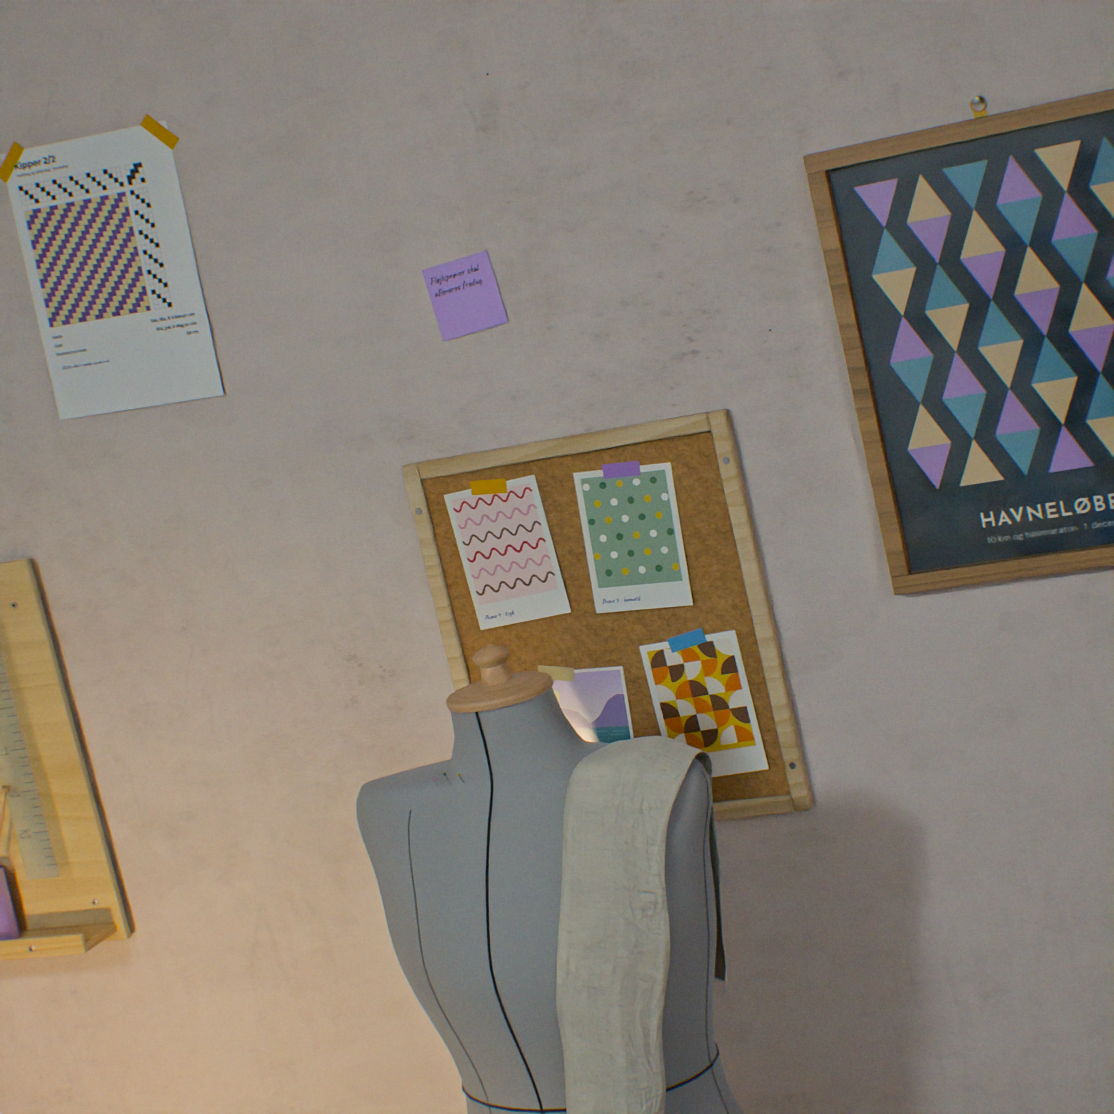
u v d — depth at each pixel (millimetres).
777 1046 2539
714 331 2378
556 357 2445
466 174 2433
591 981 2124
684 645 2456
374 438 2541
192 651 2687
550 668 2518
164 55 2524
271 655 2651
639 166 2365
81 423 2669
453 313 2471
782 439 2378
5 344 2680
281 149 2501
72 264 2621
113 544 2691
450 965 2178
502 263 2442
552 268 2424
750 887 2507
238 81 2501
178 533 2657
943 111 2246
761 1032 2542
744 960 2529
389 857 2245
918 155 2253
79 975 2851
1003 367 2272
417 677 2591
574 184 2394
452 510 2516
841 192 2288
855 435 2350
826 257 2298
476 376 2482
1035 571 2297
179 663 2697
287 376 2561
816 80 2282
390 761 2628
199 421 2613
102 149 2576
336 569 2595
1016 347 2263
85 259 2614
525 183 2413
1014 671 2349
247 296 2556
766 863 2493
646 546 2444
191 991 2798
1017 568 2303
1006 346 2266
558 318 2434
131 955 2817
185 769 2727
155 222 2573
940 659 2373
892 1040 2489
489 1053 2200
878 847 2444
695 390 2399
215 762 2710
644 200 2372
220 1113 2824
